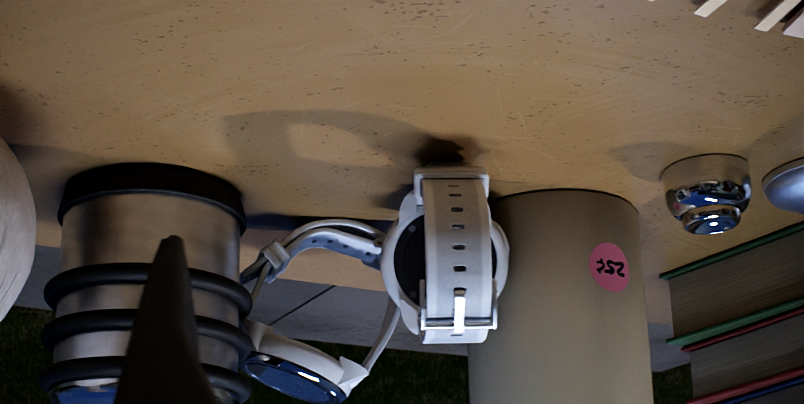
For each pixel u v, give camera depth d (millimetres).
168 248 160
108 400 353
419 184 366
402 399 4700
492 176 397
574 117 351
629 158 384
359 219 435
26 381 4234
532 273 400
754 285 471
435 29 297
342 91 330
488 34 300
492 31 298
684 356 4170
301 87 327
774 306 456
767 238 466
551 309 393
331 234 430
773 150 379
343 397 412
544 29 298
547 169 392
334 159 379
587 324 391
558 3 285
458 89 331
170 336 138
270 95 331
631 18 292
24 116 338
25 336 3616
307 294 3204
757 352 473
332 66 315
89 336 357
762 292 467
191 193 376
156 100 332
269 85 325
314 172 389
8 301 318
